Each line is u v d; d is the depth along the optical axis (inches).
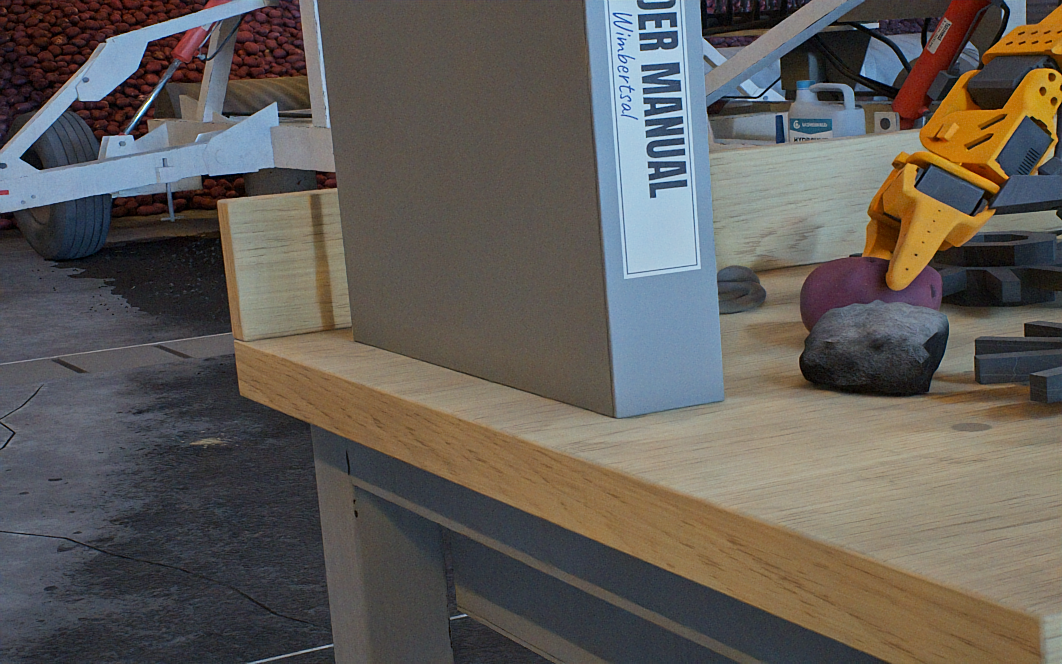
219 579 127.26
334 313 40.19
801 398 30.53
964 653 20.57
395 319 36.63
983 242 39.91
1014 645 19.84
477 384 33.28
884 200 35.28
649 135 29.26
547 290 31.01
